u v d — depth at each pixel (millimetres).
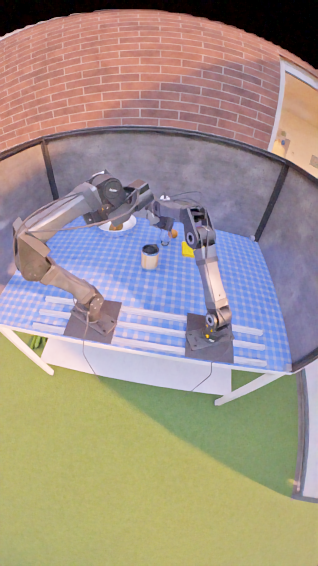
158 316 763
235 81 347
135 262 945
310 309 575
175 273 904
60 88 522
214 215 1041
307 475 864
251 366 662
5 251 829
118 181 358
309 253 574
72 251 1006
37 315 794
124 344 713
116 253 984
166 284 868
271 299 828
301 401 1320
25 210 879
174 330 724
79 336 710
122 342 703
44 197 1002
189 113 627
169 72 408
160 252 985
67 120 738
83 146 794
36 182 876
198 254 554
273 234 868
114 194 380
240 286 867
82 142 772
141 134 706
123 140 749
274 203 811
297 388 1387
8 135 783
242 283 877
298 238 642
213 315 582
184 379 1269
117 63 378
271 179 717
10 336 939
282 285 793
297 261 664
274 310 794
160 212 656
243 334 733
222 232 1110
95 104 643
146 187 421
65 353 1376
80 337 708
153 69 404
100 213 497
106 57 334
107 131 708
